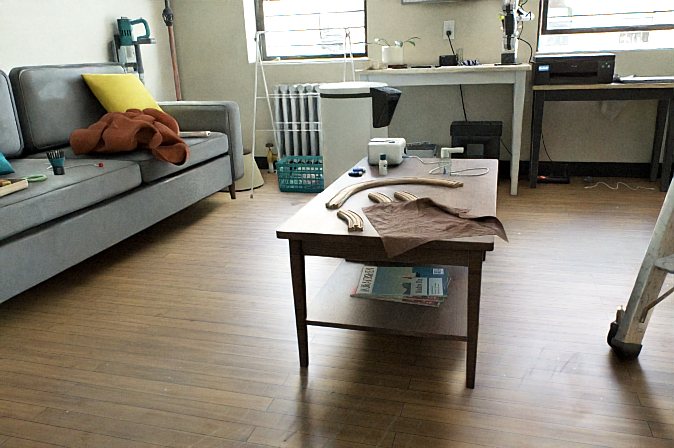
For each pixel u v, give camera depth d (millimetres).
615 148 3492
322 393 1427
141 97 2992
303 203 3224
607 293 1925
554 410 1325
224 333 1754
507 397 1381
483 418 1307
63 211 1963
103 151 2455
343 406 1371
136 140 2455
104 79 2844
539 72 3128
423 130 3794
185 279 2192
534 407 1339
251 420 1333
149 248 2566
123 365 1594
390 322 1471
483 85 3596
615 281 2018
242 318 1849
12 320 1901
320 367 1544
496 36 3484
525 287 1998
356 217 1448
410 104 3764
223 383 1487
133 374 1547
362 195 1710
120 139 2386
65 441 1285
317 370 1530
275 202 3270
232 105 3167
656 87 2982
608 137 3484
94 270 2324
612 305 1837
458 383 1446
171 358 1621
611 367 1490
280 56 4104
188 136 2939
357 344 1657
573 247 2367
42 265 1901
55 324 1860
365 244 1391
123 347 1694
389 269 1787
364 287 1665
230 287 2100
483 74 3067
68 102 2733
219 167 3078
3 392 1486
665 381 1420
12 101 2452
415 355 1586
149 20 3802
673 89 2994
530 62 3164
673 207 1436
